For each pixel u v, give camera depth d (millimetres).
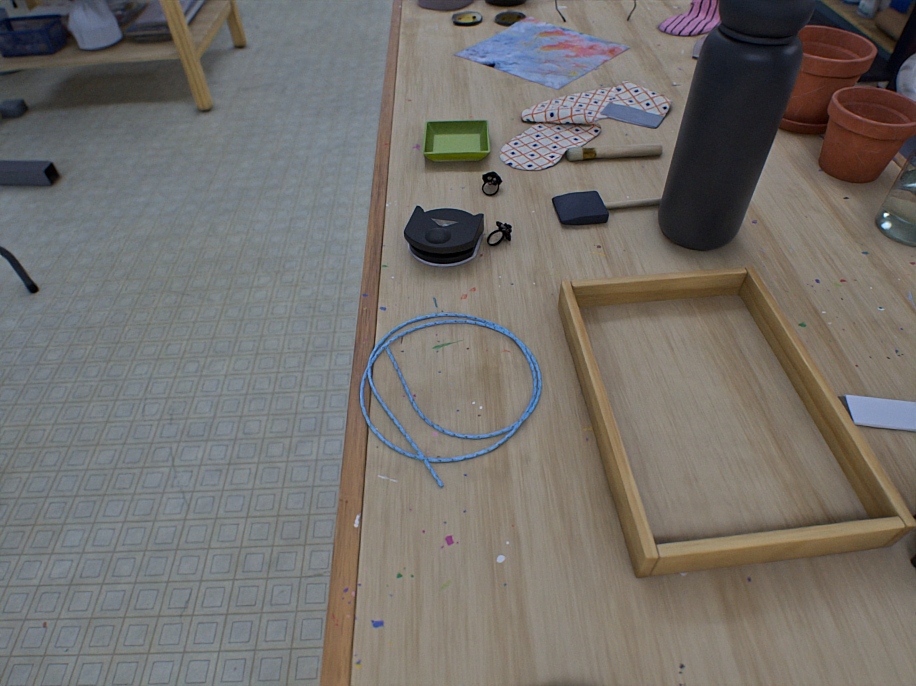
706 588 399
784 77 493
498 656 374
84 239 2112
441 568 413
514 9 1153
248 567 1288
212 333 1774
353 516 441
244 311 1835
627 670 366
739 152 541
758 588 397
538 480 458
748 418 484
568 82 923
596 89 907
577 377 526
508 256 641
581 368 509
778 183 724
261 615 1219
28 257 2052
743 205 593
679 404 495
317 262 1985
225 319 1813
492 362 540
